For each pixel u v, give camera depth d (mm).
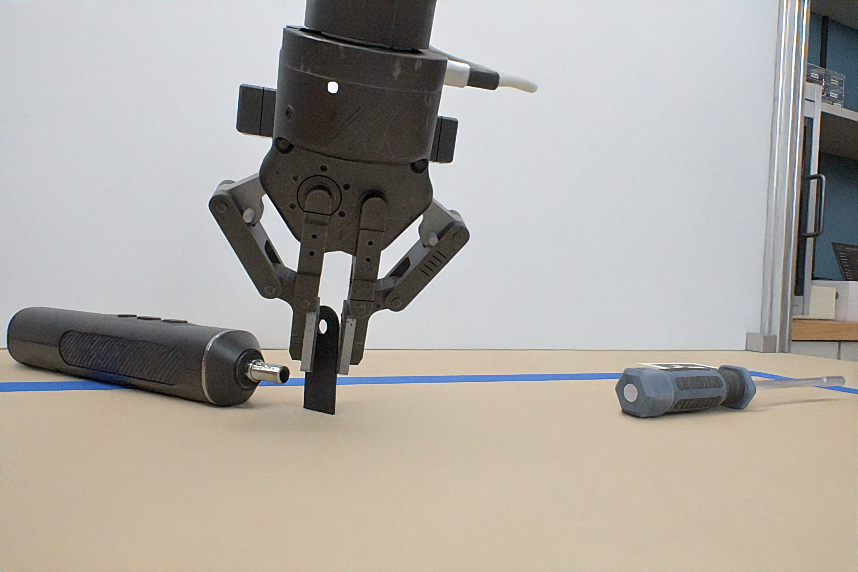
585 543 187
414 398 404
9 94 528
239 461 250
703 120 860
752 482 258
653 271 830
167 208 581
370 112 256
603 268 795
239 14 603
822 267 2260
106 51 557
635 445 310
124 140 565
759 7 899
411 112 265
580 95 773
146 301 576
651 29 817
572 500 225
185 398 363
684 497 235
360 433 306
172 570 157
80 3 547
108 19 557
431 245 317
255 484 224
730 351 880
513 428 334
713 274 876
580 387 486
